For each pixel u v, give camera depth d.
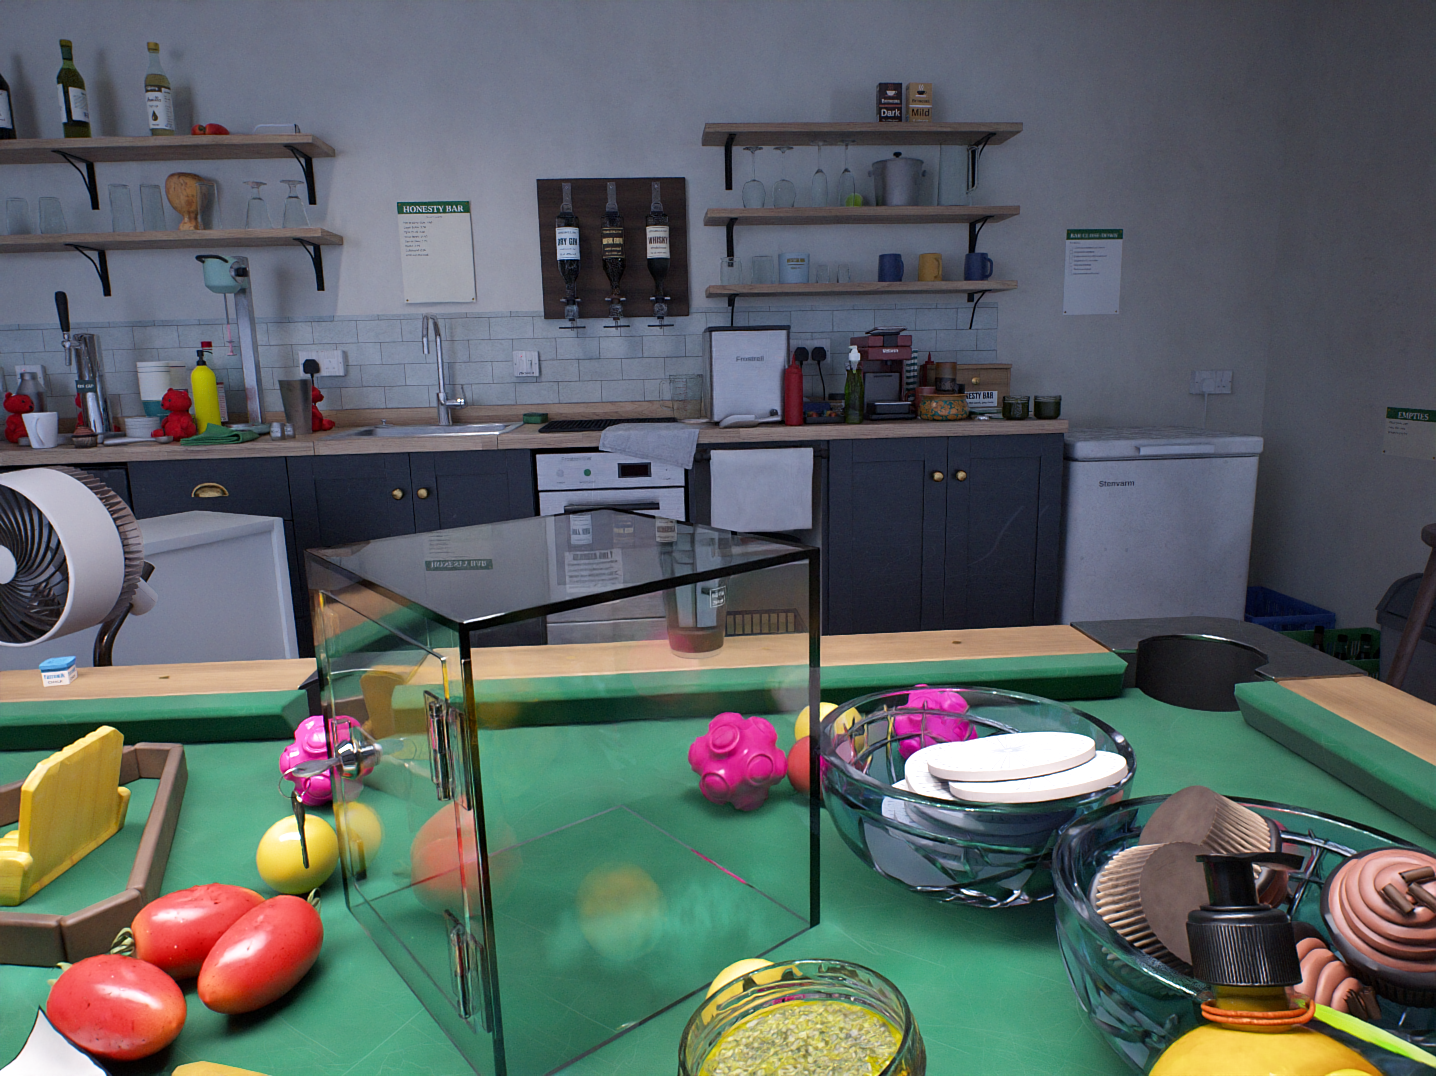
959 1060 0.447
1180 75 3.207
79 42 2.932
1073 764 0.534
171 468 2.638
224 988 0.463
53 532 1.409
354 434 2.942
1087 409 3.419
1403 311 2.793
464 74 3.038
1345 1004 0.391
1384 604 2.553
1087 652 0.927
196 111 2.999
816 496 2.900
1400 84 2.760
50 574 1.370
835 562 2.840
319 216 3.091
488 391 3.238
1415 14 2.690
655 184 3.123
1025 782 0.522
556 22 3.028
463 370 3.218
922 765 0.605
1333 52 3.026
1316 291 3.161
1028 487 2.847
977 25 3.126
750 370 2.810
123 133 2.995
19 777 0.782
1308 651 0.902
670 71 3.084
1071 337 3.361
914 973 0.511
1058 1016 0.474
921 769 0.599
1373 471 2.940
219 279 2.775
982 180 3.229
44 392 3.011
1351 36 2.944
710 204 3.178
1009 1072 0.438
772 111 3.133
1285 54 3.219
